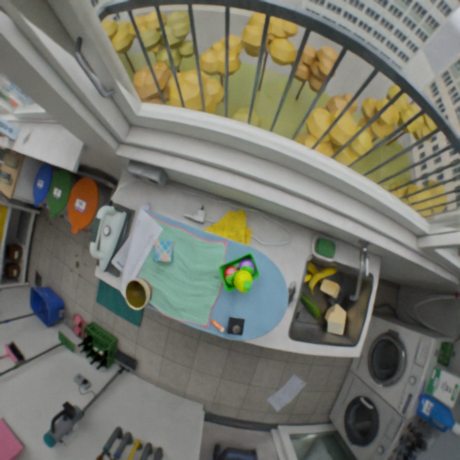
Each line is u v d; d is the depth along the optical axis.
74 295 1.390
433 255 0.420
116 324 1.366
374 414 0.706
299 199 0.488
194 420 1.043
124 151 0.510
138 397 1.058
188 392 1.282
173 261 0.553
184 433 0.884
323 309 0.806
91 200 0.863
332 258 0.616
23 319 0.924
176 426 0.926
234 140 0.441
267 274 0.549
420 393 0.478
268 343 0.585
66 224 1.496
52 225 1.493
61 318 1.303
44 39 0.129
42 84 0.198
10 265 1.134
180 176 0.583
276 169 0.477
